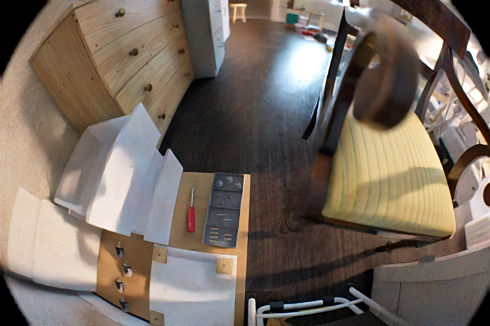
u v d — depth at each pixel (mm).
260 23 2450
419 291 208
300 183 694
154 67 557
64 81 240
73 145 474
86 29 145
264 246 572
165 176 560
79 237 411
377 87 84
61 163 404
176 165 650
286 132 834
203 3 580
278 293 484
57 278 221
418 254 481
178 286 469
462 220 497
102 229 558
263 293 485
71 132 448
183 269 502
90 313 242
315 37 1860
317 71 1233
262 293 485
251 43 1590
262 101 959
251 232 598
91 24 151
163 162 555
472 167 328
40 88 184
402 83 64
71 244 357
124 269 464
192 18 669
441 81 1158
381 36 69
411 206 195
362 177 221
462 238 423
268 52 1418
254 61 1277
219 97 983
